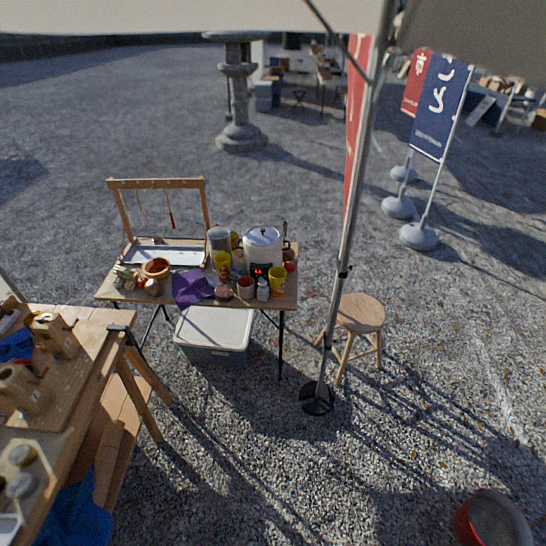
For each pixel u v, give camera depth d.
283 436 1.653
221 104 7.083
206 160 4.421
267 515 1.365
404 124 6.147
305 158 4.498
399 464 1.532
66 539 1.018
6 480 0.769
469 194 3.847
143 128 5.737
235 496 1.419
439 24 0.450
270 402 1.794
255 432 1.677
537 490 1.424
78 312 1.226
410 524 1.333
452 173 4.322
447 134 2.342
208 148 4.798
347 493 1.446
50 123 6.264
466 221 3.337
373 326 1.652
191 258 1.650
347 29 0.661
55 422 0.872
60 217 3.295
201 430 1.665
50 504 0.748
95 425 1.361
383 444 1.626
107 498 1.144
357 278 2.594
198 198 3.597
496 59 0.364
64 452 0.826
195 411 1.743
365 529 1.321
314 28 0.663
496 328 2.208
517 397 1.798
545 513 1.369
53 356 1.023
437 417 1.713
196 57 15.593
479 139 5.723
